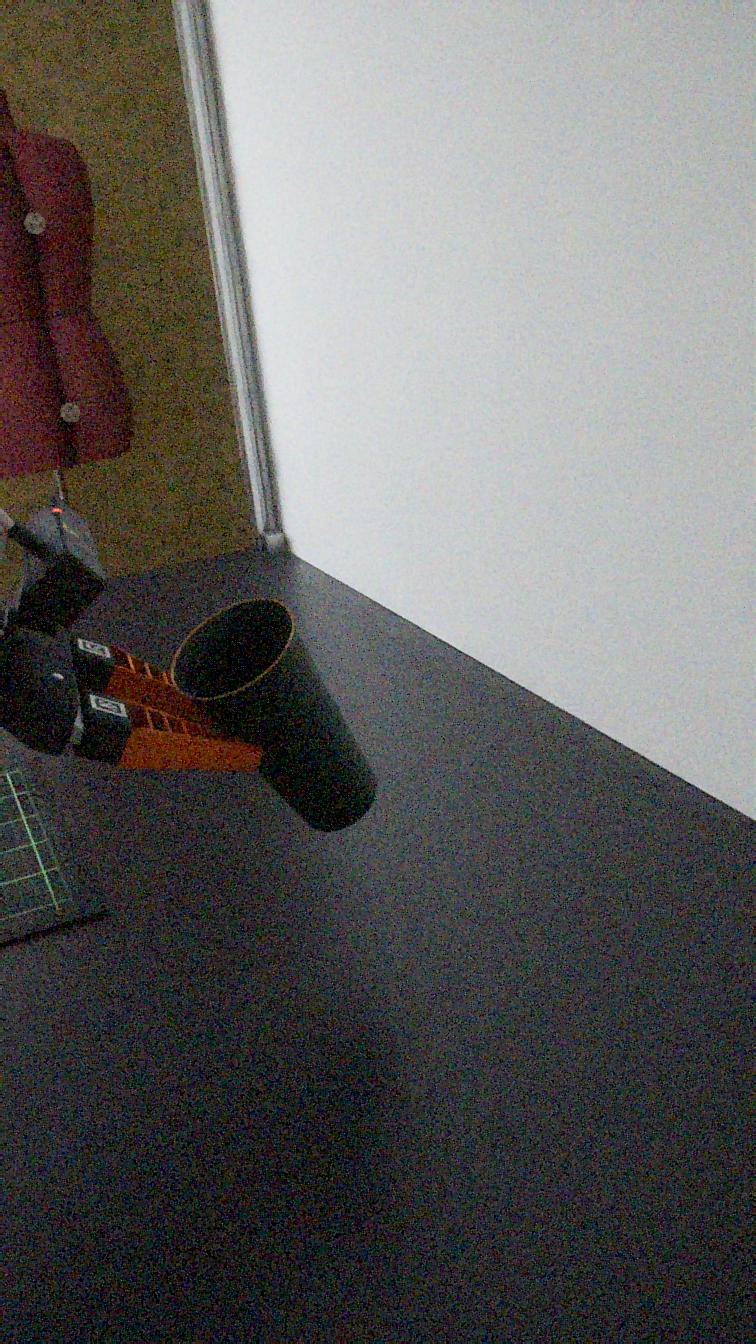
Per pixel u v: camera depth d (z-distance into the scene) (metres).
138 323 2.631
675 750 0.899
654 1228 0.516
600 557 0.931
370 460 1.312
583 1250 0.509
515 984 0.687
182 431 2.739
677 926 0.723
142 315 2.630
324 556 1.529
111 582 1.613
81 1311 0.508
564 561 0.983
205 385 2.732
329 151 1.215
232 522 2.851
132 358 2.646
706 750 0.863
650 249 0.786
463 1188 0.548
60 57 2.421
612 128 0.792
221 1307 0.502
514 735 1.008
